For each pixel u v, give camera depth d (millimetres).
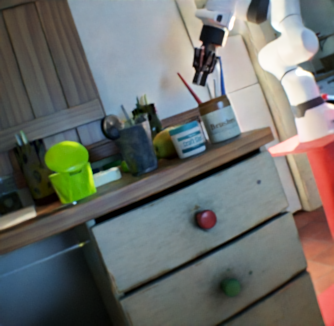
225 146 785
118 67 1203
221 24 1027
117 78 1196
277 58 1359
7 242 615
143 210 716
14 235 621
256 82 2781
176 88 1261
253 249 785
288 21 1337
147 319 686
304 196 2731
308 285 821
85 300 1062
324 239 2160
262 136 820
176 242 729
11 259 1010
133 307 681
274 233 808
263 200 810
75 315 1045
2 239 613
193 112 1215
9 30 1071
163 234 723
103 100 1171
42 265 1037
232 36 2768
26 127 1042
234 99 2694
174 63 1272
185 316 713
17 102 1052
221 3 1028
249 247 782
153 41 1257
